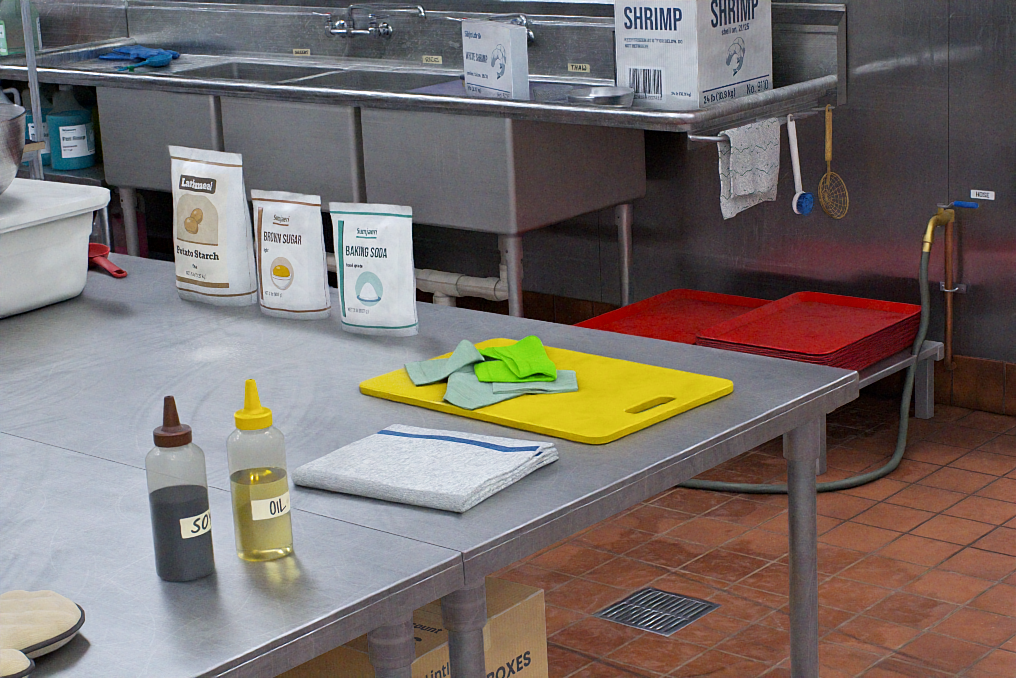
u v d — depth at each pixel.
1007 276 5.515
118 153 6.703
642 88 5.521
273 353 3.105
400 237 3.129
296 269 3.275
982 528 4.777
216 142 6.387
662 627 4.307
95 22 7.692
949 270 5.579
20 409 2.878
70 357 3.143
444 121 5.729
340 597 2.133
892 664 4.070
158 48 7.491
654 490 2.510
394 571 2.197
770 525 4.869
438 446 2.543
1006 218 5.477
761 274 6.038
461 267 6.825
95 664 1.996
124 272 3.675
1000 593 4.394
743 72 5.574
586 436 2.589
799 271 5.948
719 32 5.456
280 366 3.030
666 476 2.526
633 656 4.172
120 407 2.862
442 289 6.274
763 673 4.060
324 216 7.199
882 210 5.721
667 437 2.603
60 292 3.475
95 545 2.323
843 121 5.737
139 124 6.599
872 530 4.802
